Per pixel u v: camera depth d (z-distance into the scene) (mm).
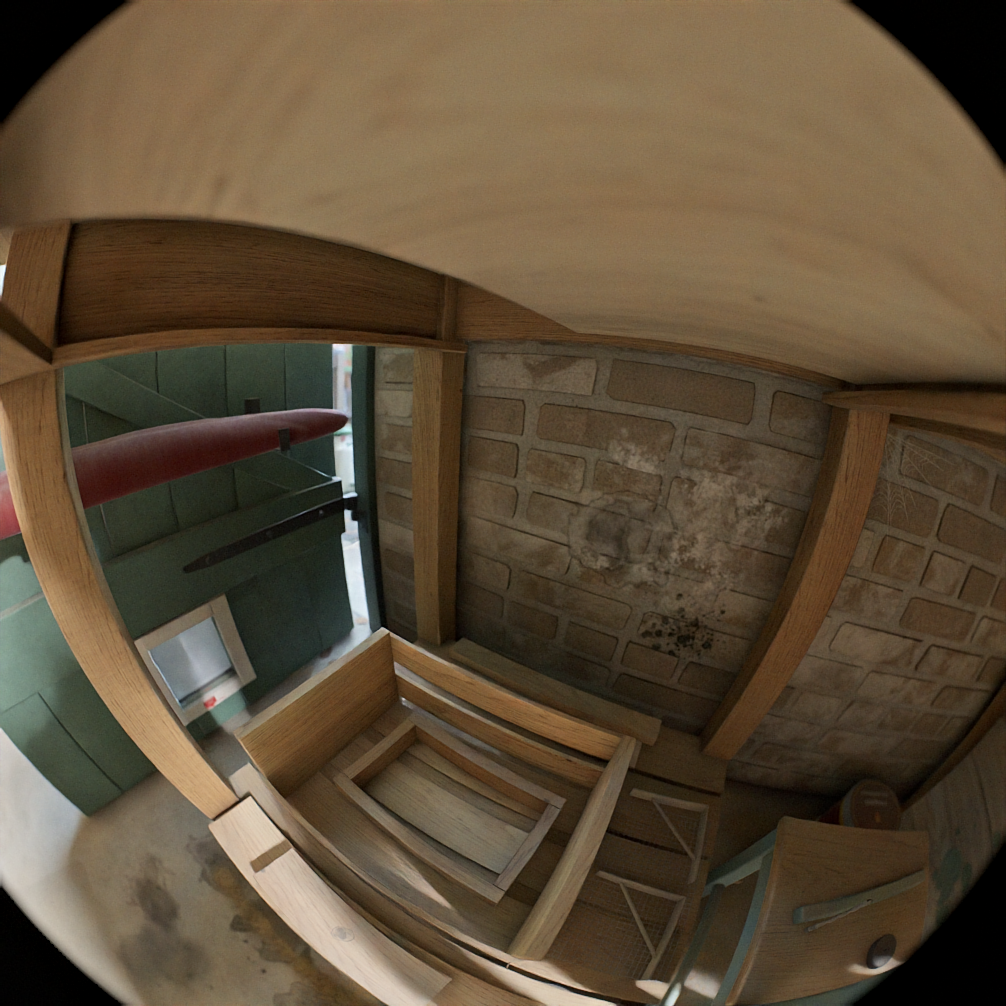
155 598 403
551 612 633
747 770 470
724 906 238
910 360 88
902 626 276
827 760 363
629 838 325
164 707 229
